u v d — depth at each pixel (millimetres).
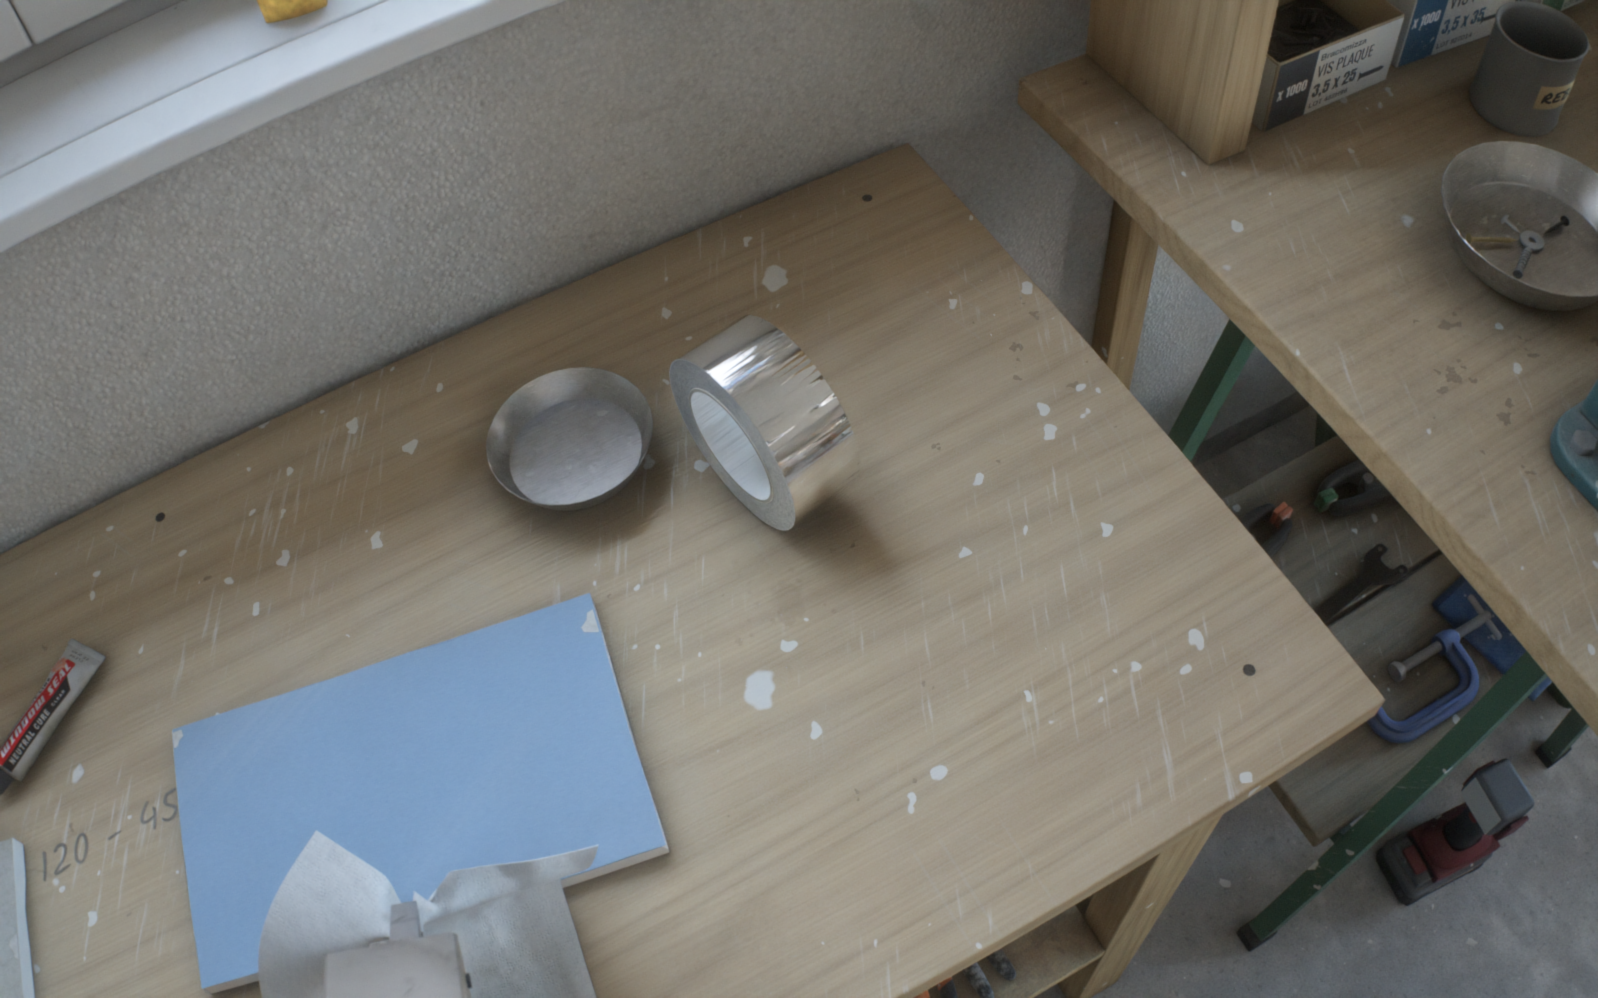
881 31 926
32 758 740
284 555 828
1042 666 751
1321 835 1224
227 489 862
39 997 662
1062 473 826
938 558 797
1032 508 813
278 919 583
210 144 679
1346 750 1271
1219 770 707
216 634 797
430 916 570
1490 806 1253
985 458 836
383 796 715
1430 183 874
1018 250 1209
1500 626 1331
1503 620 705
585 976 663
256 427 892
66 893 699
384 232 843
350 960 447
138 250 750
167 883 702
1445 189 824
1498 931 1385
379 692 753
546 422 858
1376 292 819
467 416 883
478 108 808
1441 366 781
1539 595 686
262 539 836
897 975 656
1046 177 1148
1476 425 754
